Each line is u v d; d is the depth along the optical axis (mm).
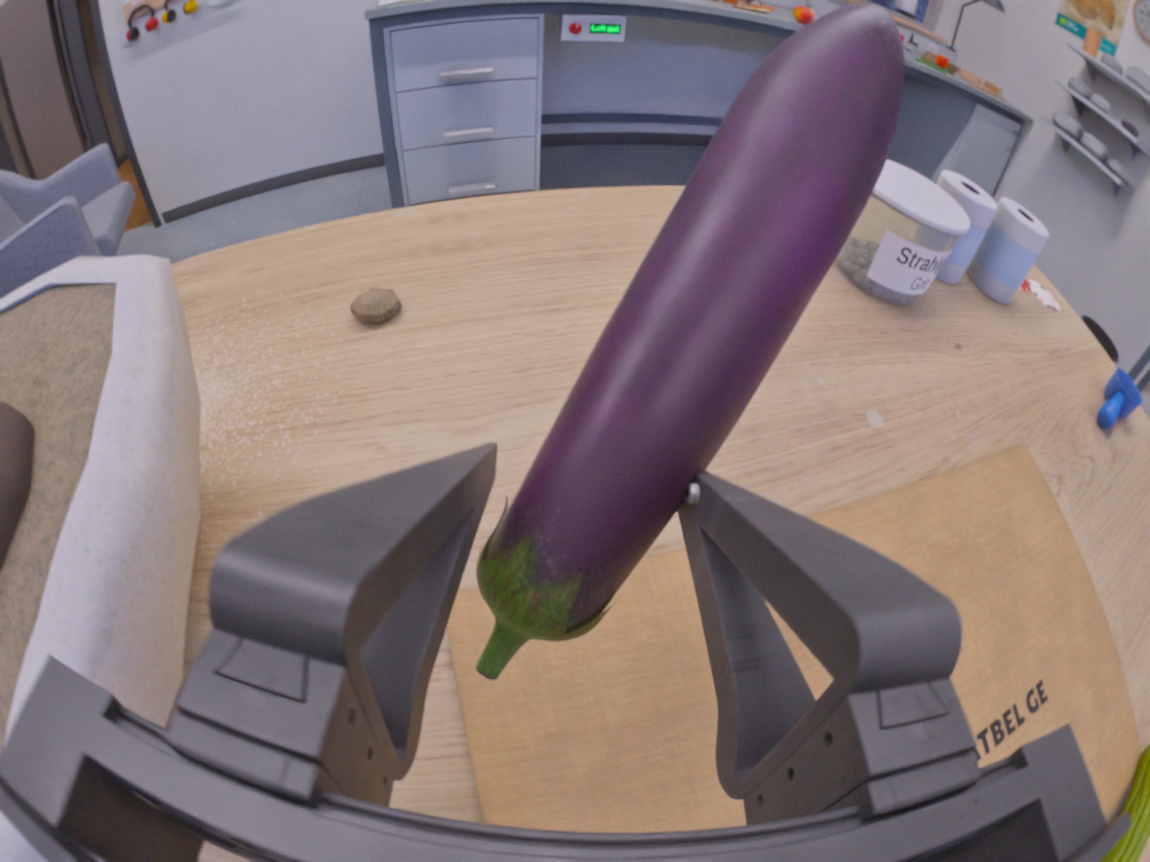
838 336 355
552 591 106
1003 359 365
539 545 108
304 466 267
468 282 364
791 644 218
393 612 90
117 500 108
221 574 50
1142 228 1160
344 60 1659
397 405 295
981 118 1643
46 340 145
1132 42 714
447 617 98
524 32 1268
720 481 112
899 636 54
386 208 1885
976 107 1593
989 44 1641
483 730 191
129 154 1537
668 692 205
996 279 407
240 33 1368
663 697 204
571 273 375
